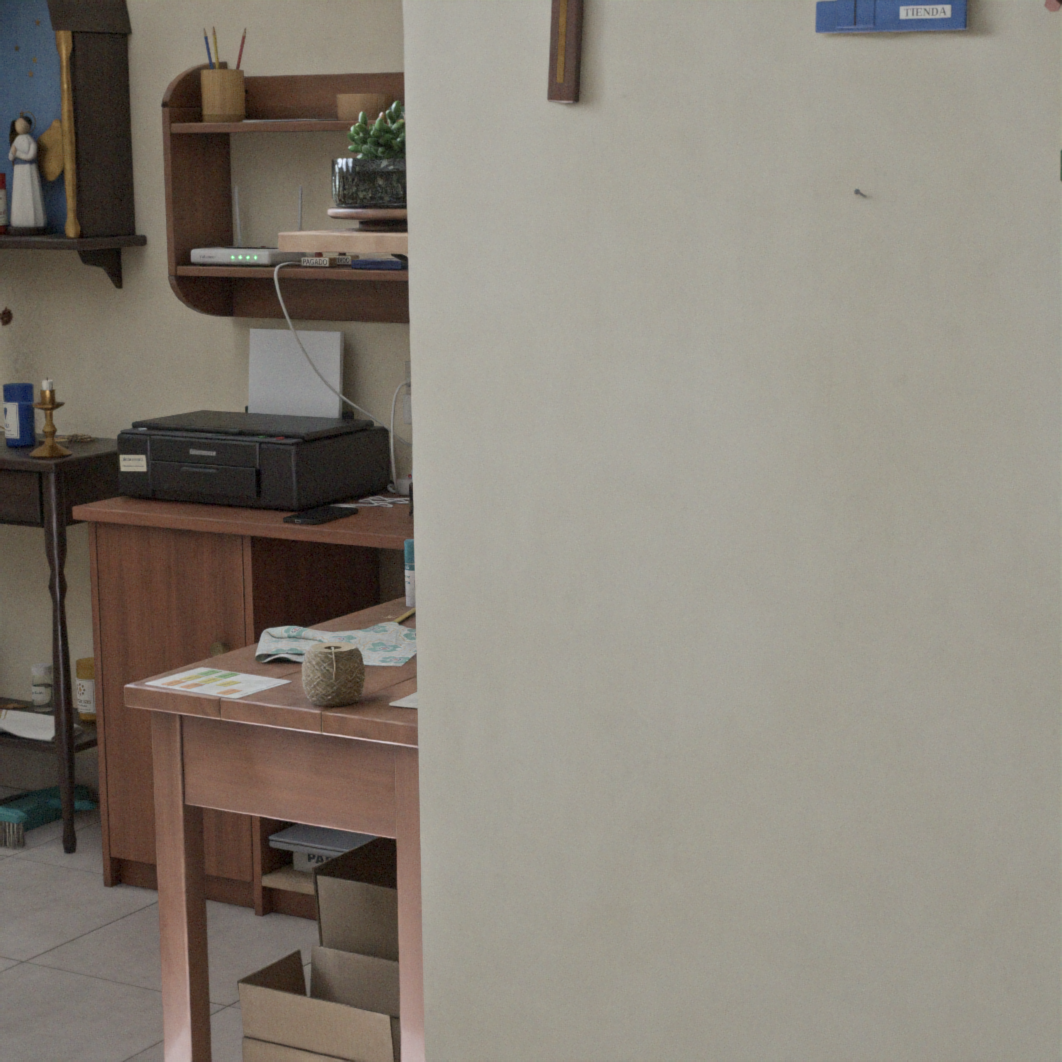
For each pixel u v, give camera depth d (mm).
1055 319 2186
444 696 2601
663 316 2392
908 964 2362
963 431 2248
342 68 4448
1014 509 2234
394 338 4481
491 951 2620
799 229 2302
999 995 2317
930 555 2284
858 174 2263
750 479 2370
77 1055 3649
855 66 2248
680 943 2494
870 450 2299
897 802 2342
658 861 2493
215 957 4077
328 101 4460
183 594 4264
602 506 2462
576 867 2546
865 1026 2398
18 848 4723
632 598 2460
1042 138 2167
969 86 2194
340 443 4320
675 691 2451
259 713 2801
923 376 2260
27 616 5070
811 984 2422
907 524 2291
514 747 2564
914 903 2349
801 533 2350
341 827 2804
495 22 2439
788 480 2349
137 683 2910
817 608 2354
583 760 2521
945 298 2237
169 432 4355
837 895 2391
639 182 2383
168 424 4395
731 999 2473
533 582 2519
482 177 2475
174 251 4481
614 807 2510
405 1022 2791
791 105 2287
